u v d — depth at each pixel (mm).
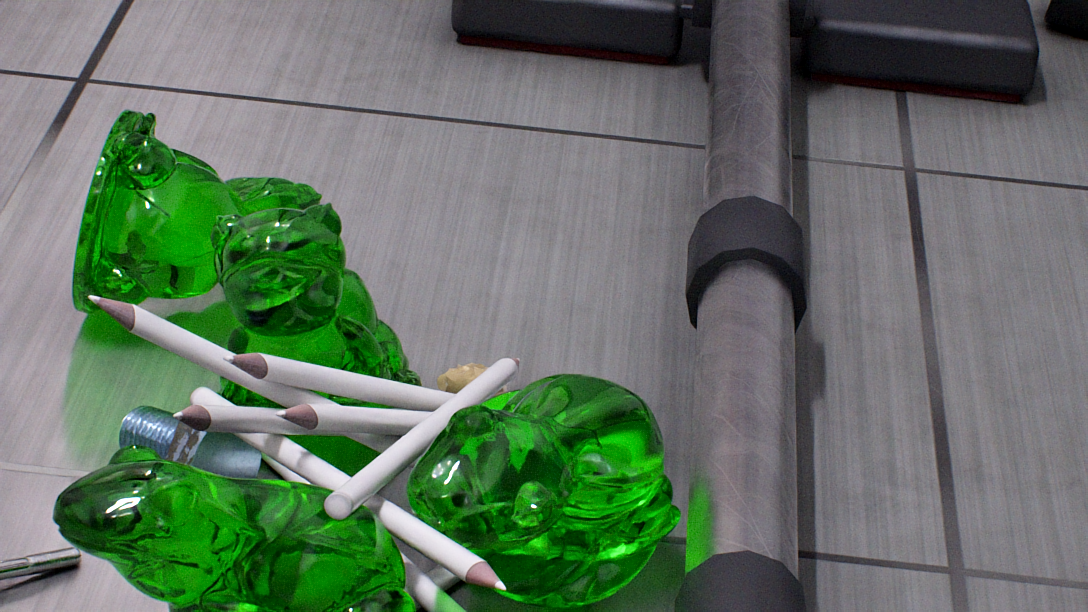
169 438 1006
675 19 1404
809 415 1105
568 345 1140
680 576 992
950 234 1267
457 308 1160
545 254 1213
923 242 1257
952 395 1130
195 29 1406
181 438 995
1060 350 1174
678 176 1298
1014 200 1306
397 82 1368
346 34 1418
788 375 1023
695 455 979
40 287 1145
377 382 983
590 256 1215
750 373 1006
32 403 1061
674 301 1183
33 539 977
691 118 1360
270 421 948
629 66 1412
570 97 1370
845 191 1299
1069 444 1102
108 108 1311
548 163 1298
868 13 1411
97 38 1385
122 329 1119
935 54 1401
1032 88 1433
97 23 1402
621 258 1216
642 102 1372
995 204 1300
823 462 1073
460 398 987
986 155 1351
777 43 1286
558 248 1219
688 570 918
